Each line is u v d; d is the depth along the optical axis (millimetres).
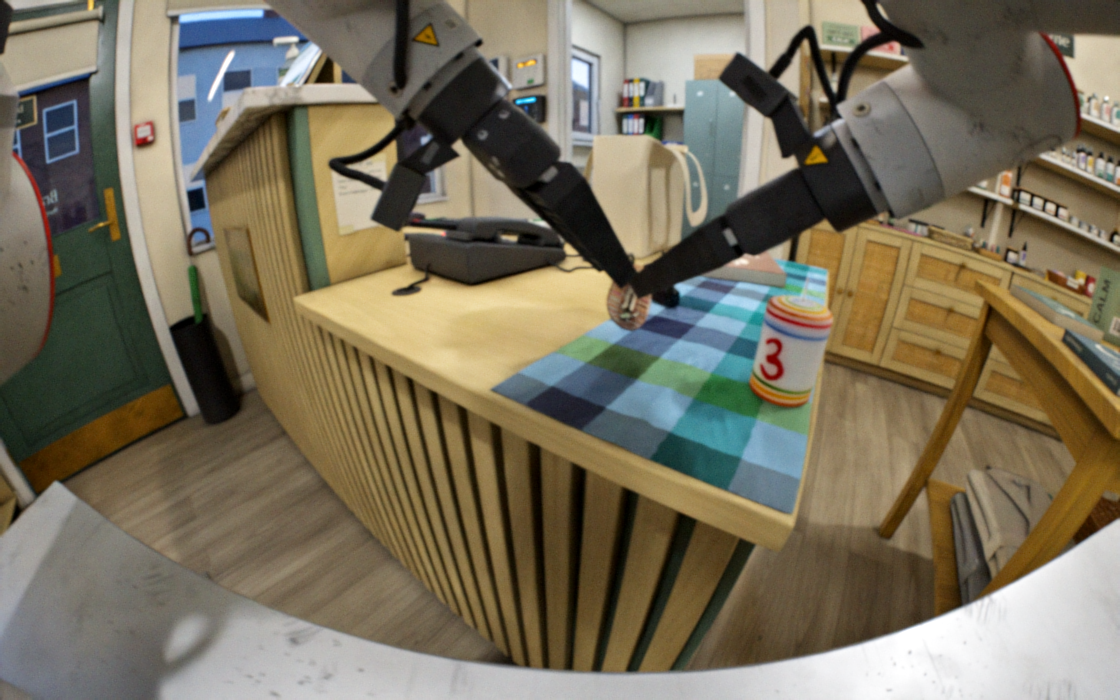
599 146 652
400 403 467
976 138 107
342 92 481
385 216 235
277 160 491
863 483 1122
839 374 1825
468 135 222
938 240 1345
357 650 103
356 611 793
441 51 183
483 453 383
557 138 2016
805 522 1014
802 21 1205
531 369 322
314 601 798
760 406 268
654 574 294
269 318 826
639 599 320
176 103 1055
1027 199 989
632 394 288
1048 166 873
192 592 106
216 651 88
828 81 191
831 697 80
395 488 631
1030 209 979
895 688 74
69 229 808
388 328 411
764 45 1225
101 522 119
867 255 1607
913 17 83
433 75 190
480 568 522
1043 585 75
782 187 192
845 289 1756
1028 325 368
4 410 619
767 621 755
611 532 307
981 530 483
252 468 1216
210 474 1155
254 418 1500
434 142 230
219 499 1055
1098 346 227
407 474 550
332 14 153
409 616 800
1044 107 69
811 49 179
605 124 3594
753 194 197
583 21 2872
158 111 975
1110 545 65
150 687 63
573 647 492
